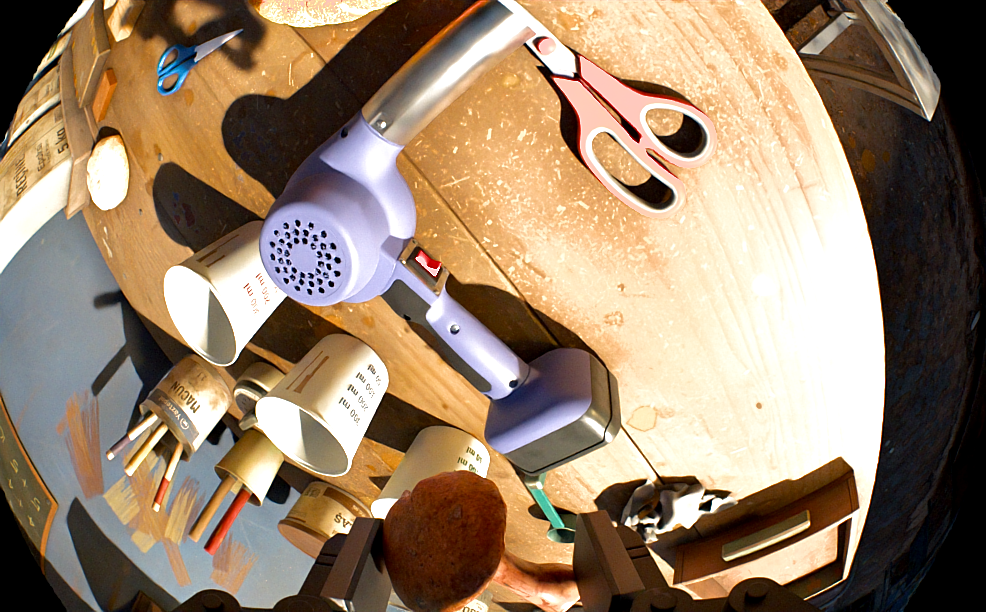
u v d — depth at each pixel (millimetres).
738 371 290
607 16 187
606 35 194
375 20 217
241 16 222
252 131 282
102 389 427
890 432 1147
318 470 344
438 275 254
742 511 380
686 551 422
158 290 438
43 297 347
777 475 338
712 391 306
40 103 177
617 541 84
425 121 214
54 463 281
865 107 633
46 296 355
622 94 203
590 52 203
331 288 225
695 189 231
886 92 265
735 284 255
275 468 527
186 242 375
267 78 253
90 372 415
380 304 343
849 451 297
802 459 319
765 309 257
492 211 277
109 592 248
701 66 187
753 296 255
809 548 391
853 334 238
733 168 215
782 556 410
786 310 251
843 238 207
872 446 283
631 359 310
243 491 483
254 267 291
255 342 421
